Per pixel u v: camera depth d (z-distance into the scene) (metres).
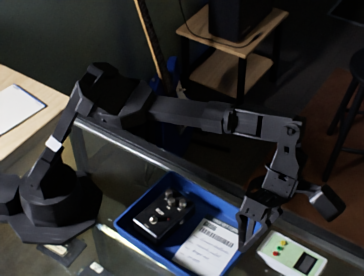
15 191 1.218
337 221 2.357
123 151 2.692
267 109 0.873
